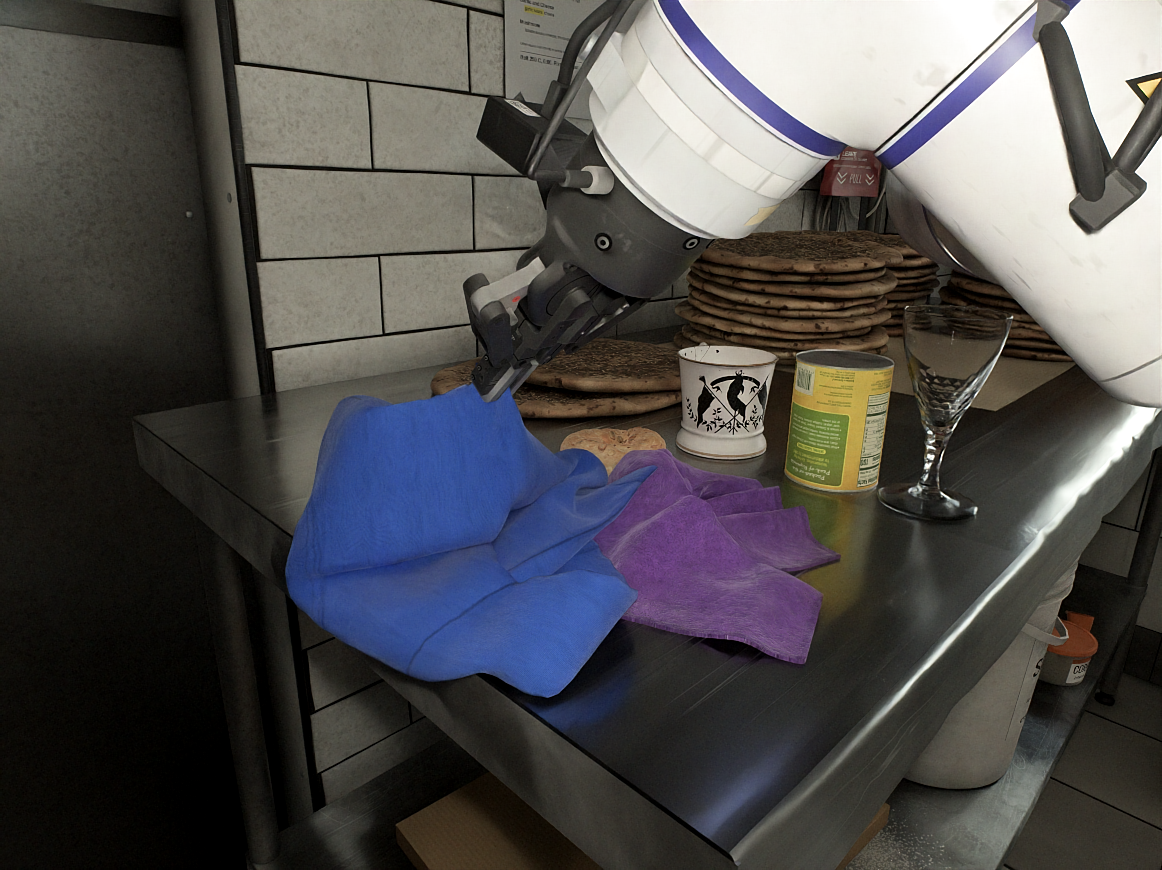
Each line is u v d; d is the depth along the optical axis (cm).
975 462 65.9
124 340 85.7
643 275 33.1
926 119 23.9
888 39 23.1
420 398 84.6
